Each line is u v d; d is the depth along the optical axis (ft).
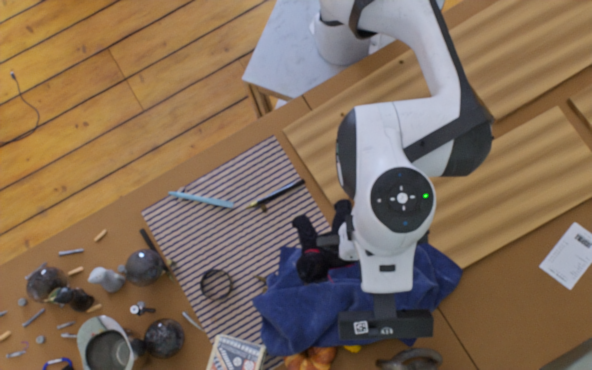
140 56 7.233
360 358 4.012
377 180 2.096
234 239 4.225
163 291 4.177
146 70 7.190
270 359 4.039
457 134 2.228
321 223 4.216
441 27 2.423
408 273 2.511
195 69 7.161
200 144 6.957
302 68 5.065
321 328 3.824
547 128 4.217
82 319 4.167
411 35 2.508
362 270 2.511
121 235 4.278
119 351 4.104
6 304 4.218
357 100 4.337
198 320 4.122
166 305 4.155
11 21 7.416
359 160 2.243
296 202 4.258
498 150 4.202
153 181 4.351
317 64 5.065
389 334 2.612
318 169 4.243
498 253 4.110
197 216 4.275
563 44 4.341
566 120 4.222
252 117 6.994
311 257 3.248
